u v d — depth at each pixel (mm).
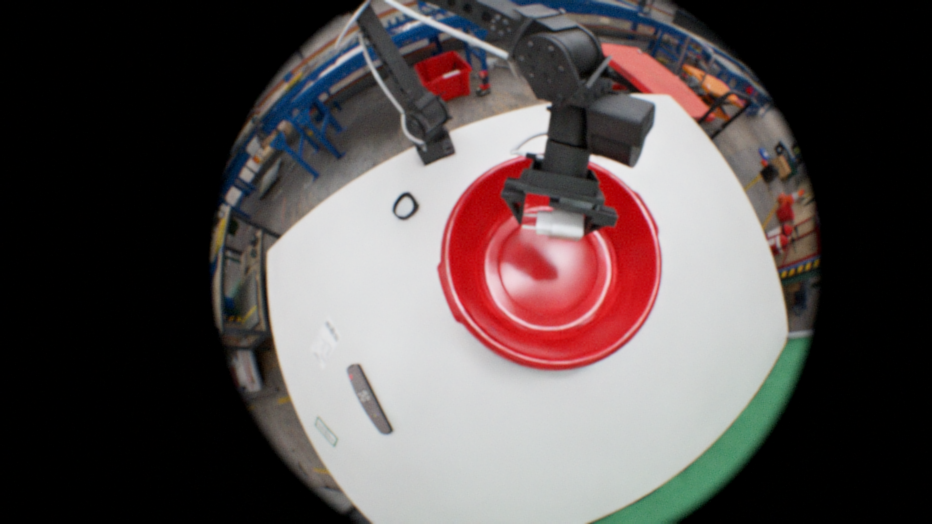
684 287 475
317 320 458
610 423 403
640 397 415
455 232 374
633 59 938
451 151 540
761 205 1395
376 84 1806
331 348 441
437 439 396
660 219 518
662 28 1379
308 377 415
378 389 422
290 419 922
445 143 503
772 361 391
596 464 374
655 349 442
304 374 416
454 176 548
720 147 1553
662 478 337
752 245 503
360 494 312
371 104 1684
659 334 450
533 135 288
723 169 578
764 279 472
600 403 417
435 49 1389
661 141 590
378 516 284
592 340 370
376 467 358
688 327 450
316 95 838
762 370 390
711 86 1140
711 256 494
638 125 146
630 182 544
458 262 386
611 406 414
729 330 440
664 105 650
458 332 459
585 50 130
